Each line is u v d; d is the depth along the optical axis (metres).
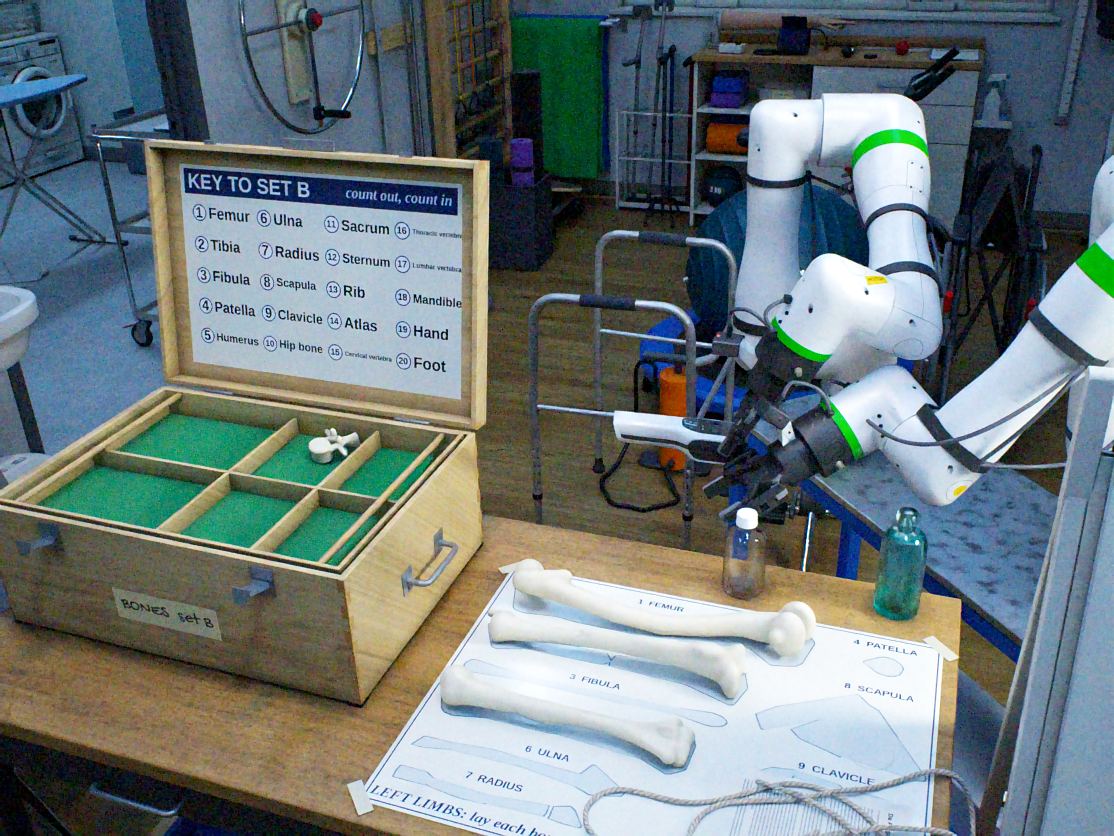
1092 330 1.376
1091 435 1.052
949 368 3.232
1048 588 1.117
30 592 1.553
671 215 5.807
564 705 1.362
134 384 4.229
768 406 1.591
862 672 1.451
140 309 4.510
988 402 1.467
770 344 1.623
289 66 4.104
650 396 4.015
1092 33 5.156
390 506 1.508
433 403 1.704
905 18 5.380
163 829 1.982
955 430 1.492
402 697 1.432
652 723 1.338
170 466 1.624
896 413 1.569
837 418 1.600
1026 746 1.168
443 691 1.392
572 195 5.924
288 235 1.708
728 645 1.507
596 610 1.540
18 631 1.579
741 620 1.493
